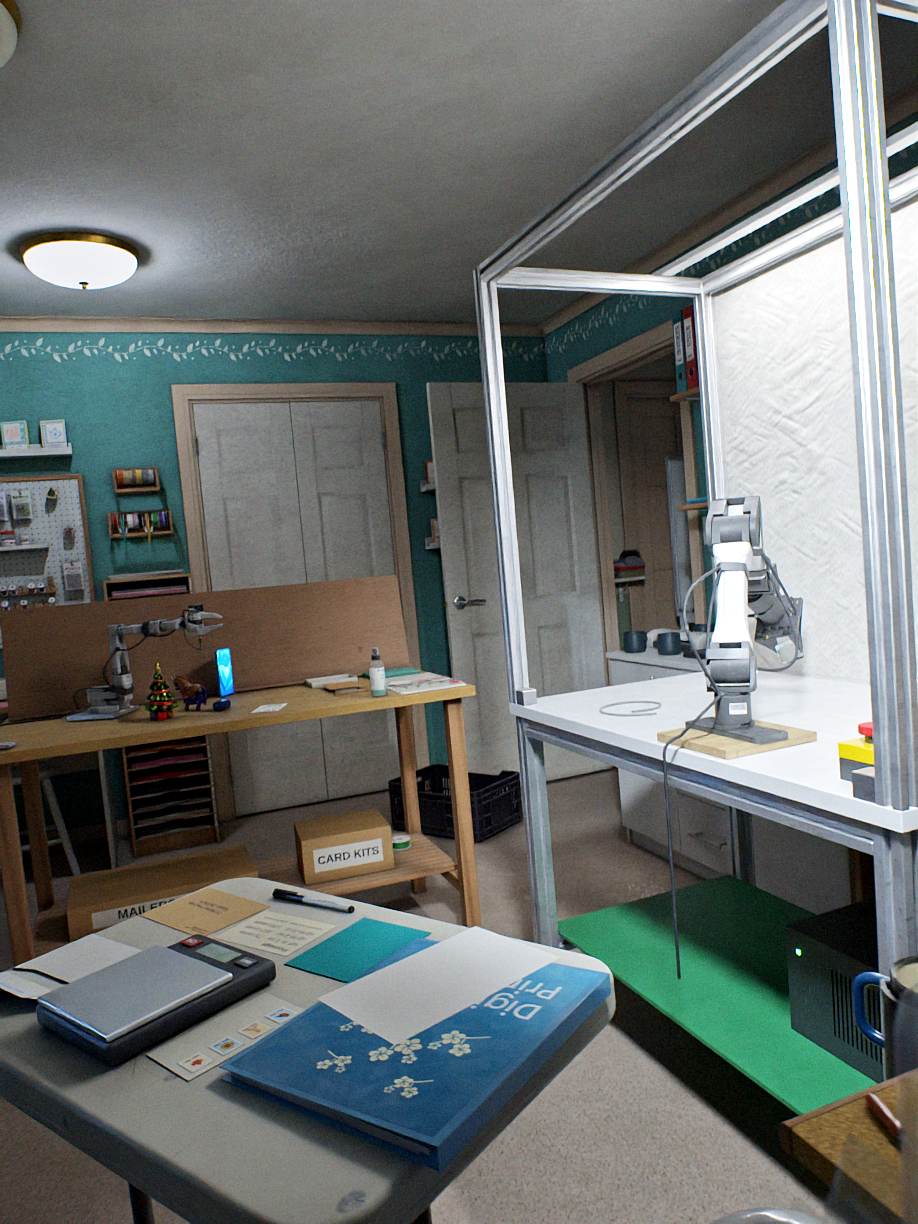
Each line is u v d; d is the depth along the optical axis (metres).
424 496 4.518
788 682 2.059
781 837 2.529
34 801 2.606
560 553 4.375
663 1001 1.751
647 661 3.084
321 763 4.365
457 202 2.979
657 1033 2.051
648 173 2.871
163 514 4.012
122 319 3.921
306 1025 0.826
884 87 2.414
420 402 4.494
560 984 0.851
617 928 2.108
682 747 1.500
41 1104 0.782
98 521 3.954
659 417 5.066
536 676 4.338
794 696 1.878
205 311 3.943
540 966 0.895
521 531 4.282
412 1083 0.710
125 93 2.131
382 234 3.211
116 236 3.005
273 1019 0.865
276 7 1.856
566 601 4.393
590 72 2.224
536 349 4.724
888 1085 0.619
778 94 2.411
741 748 1.401
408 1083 0.710
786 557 2.137
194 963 0.935
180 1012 0.853
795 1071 1.480
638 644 3.224
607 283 2.149
